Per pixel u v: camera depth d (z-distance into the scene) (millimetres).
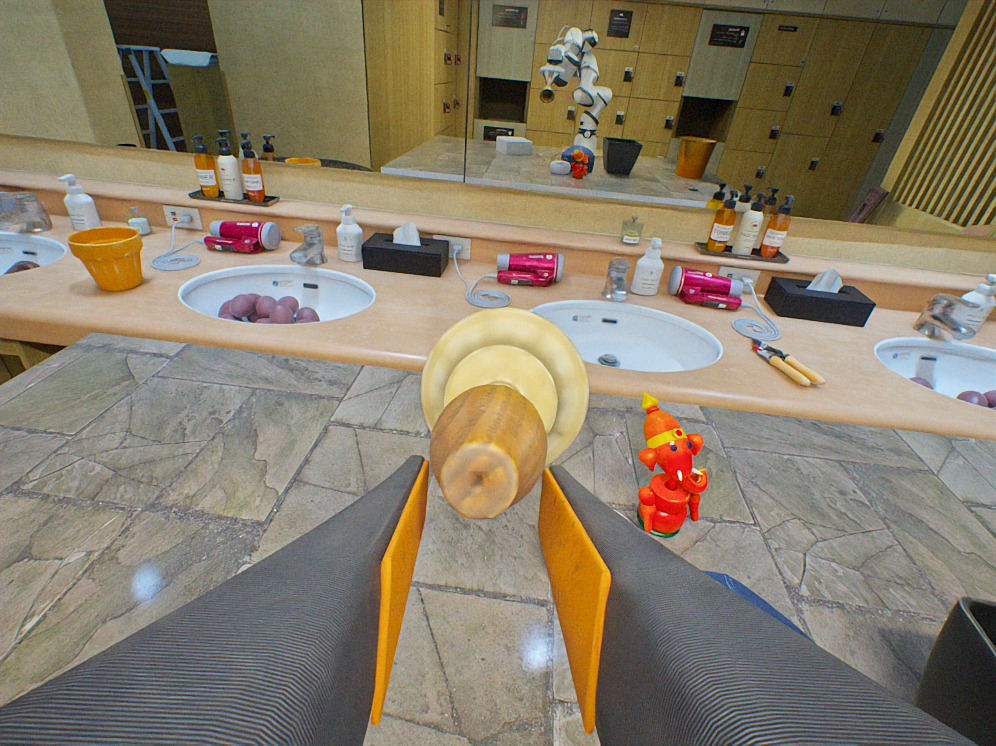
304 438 696
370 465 661
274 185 1596
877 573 575
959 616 361
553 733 412
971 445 806
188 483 610
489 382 174
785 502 662
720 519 627
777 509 650
